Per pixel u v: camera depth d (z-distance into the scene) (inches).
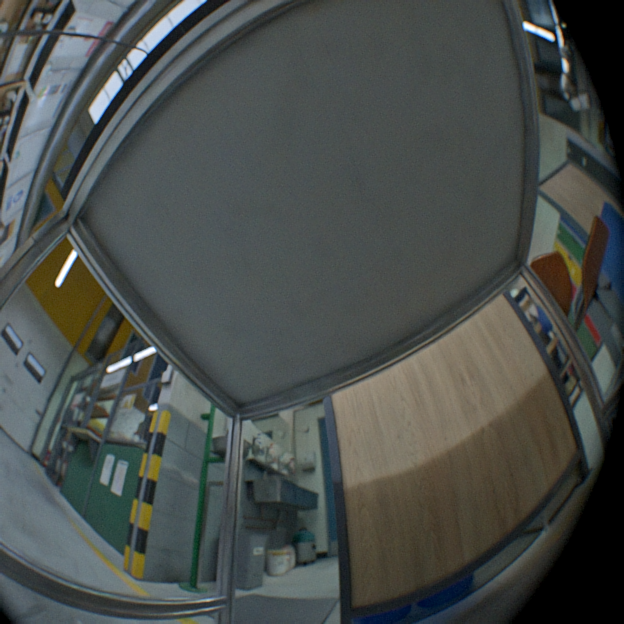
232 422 32.53
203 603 11.03
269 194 16.80
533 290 13.67
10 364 97.29
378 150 14.27
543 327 41.66
